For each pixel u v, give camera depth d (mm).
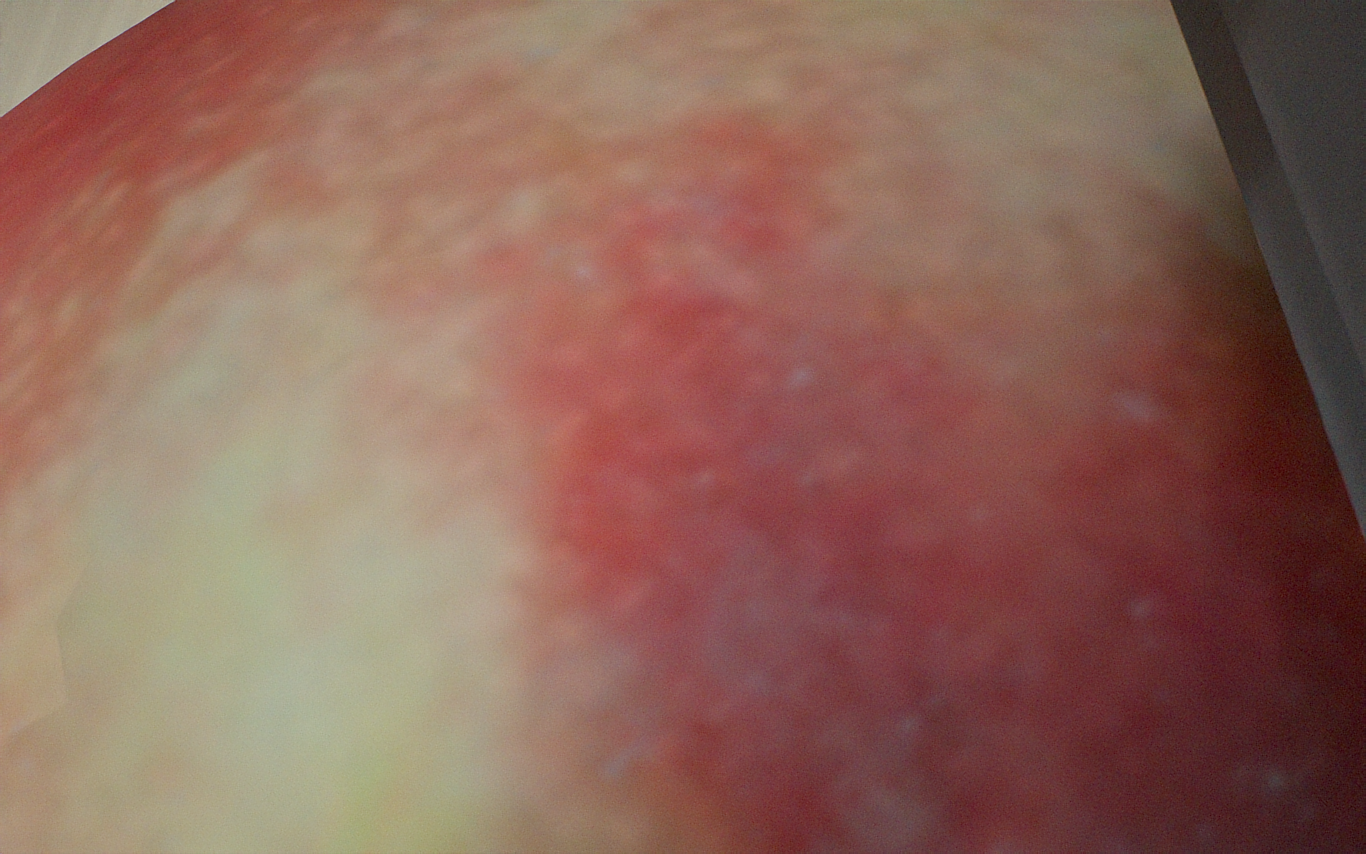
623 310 87
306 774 83
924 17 96
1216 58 82
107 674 86
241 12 104
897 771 81
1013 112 92
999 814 81
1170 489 85
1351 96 72
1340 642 84
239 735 84
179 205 95
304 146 95
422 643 84
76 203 99
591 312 88
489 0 98
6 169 105
